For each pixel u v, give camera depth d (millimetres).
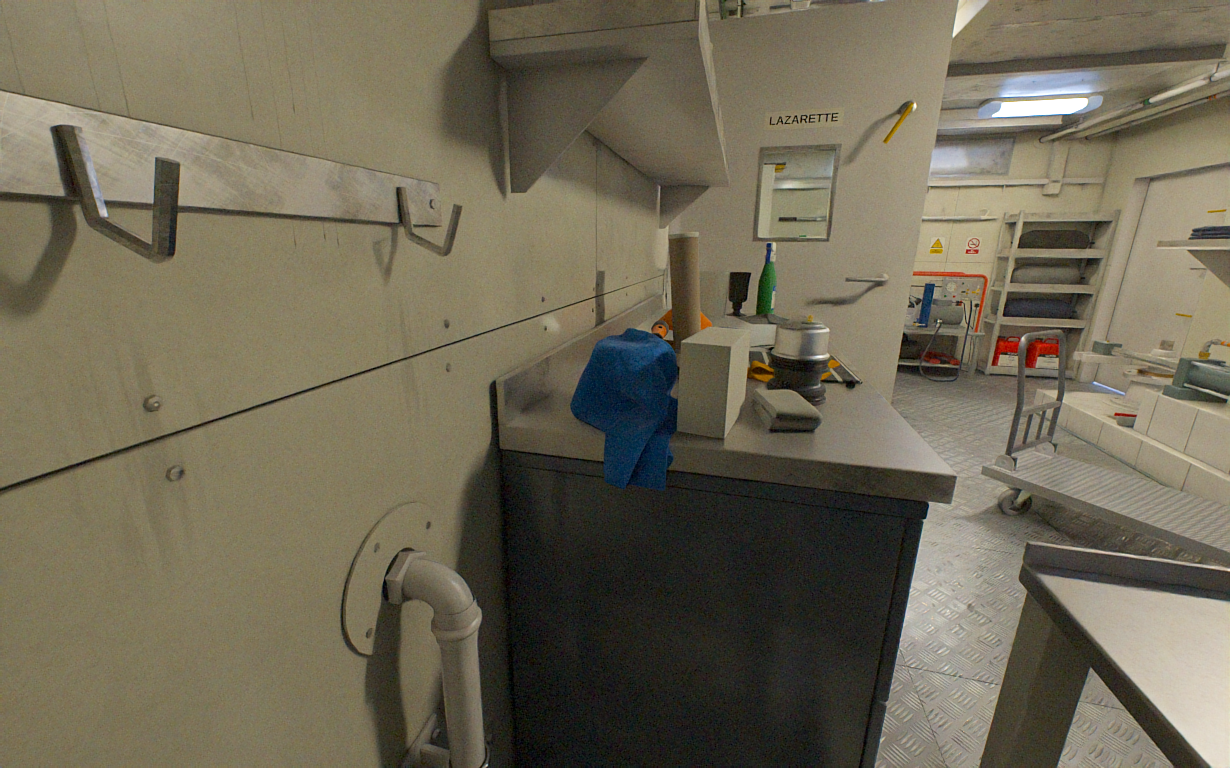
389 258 430
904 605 562
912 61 1622
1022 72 2744
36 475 220
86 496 238
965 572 1800
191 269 275
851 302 1853
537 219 731
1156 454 2570
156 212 210
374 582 436
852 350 1893
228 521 307
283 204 320
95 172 227
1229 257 3008
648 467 583
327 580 389
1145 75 2916
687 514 603
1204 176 3513
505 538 707
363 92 387
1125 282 4156
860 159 1732
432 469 517
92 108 229
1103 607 380
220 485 301
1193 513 1862
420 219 457
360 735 440
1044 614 404
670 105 733
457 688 467
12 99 200
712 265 1968
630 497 618
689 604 634
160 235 213
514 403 659
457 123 513
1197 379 2492
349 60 371
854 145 1727
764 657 625
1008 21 2235
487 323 608
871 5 1617
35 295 215
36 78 210
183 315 273
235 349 303
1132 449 2725
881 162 1716
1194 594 396
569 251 877
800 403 646
